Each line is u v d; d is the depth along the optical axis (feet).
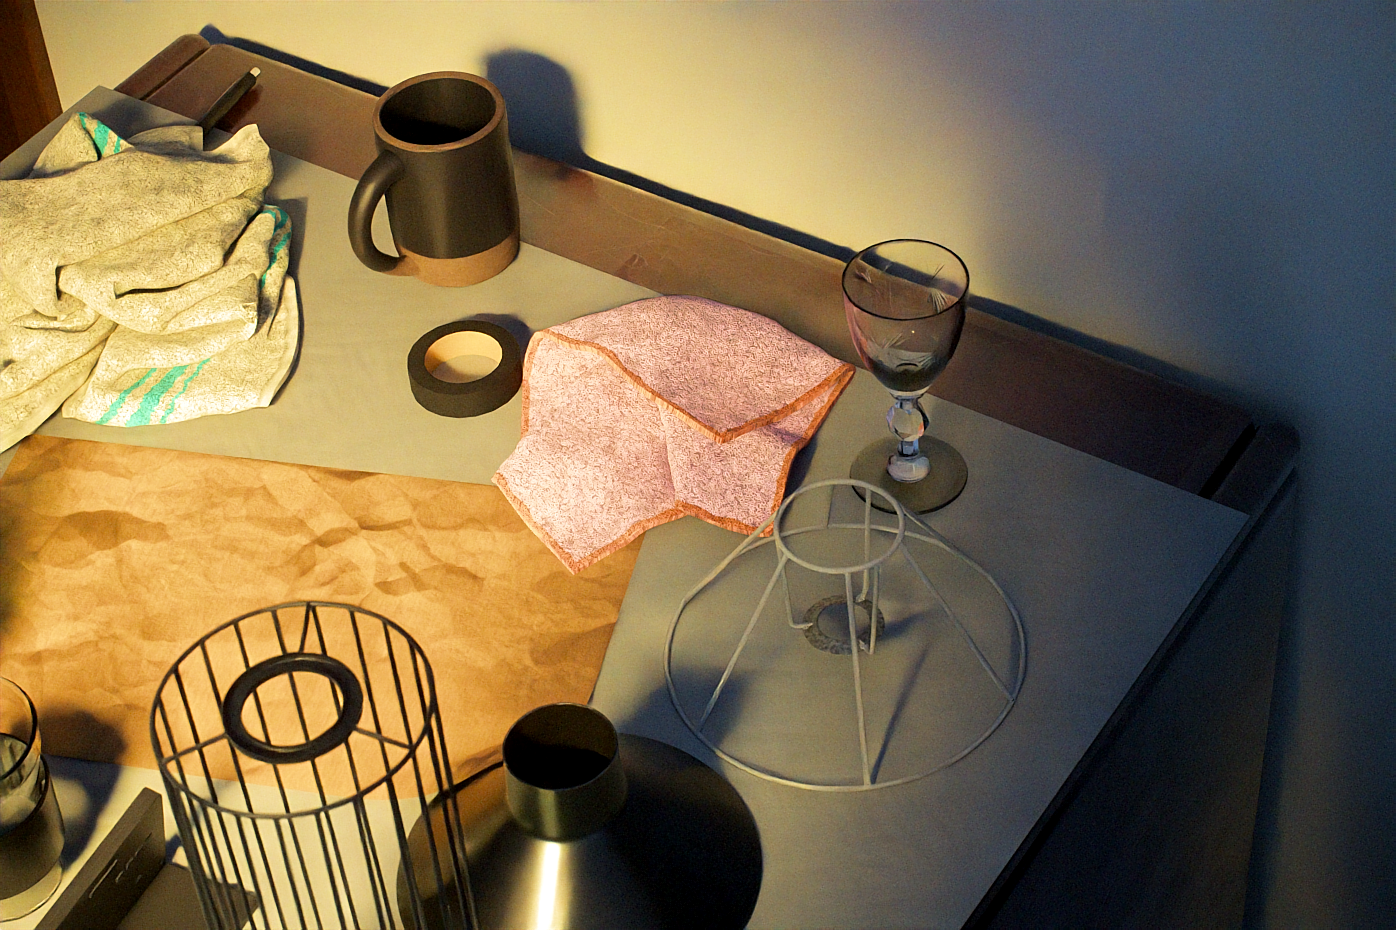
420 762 4.891
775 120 5.865
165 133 6.190
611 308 5.766
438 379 5.542
